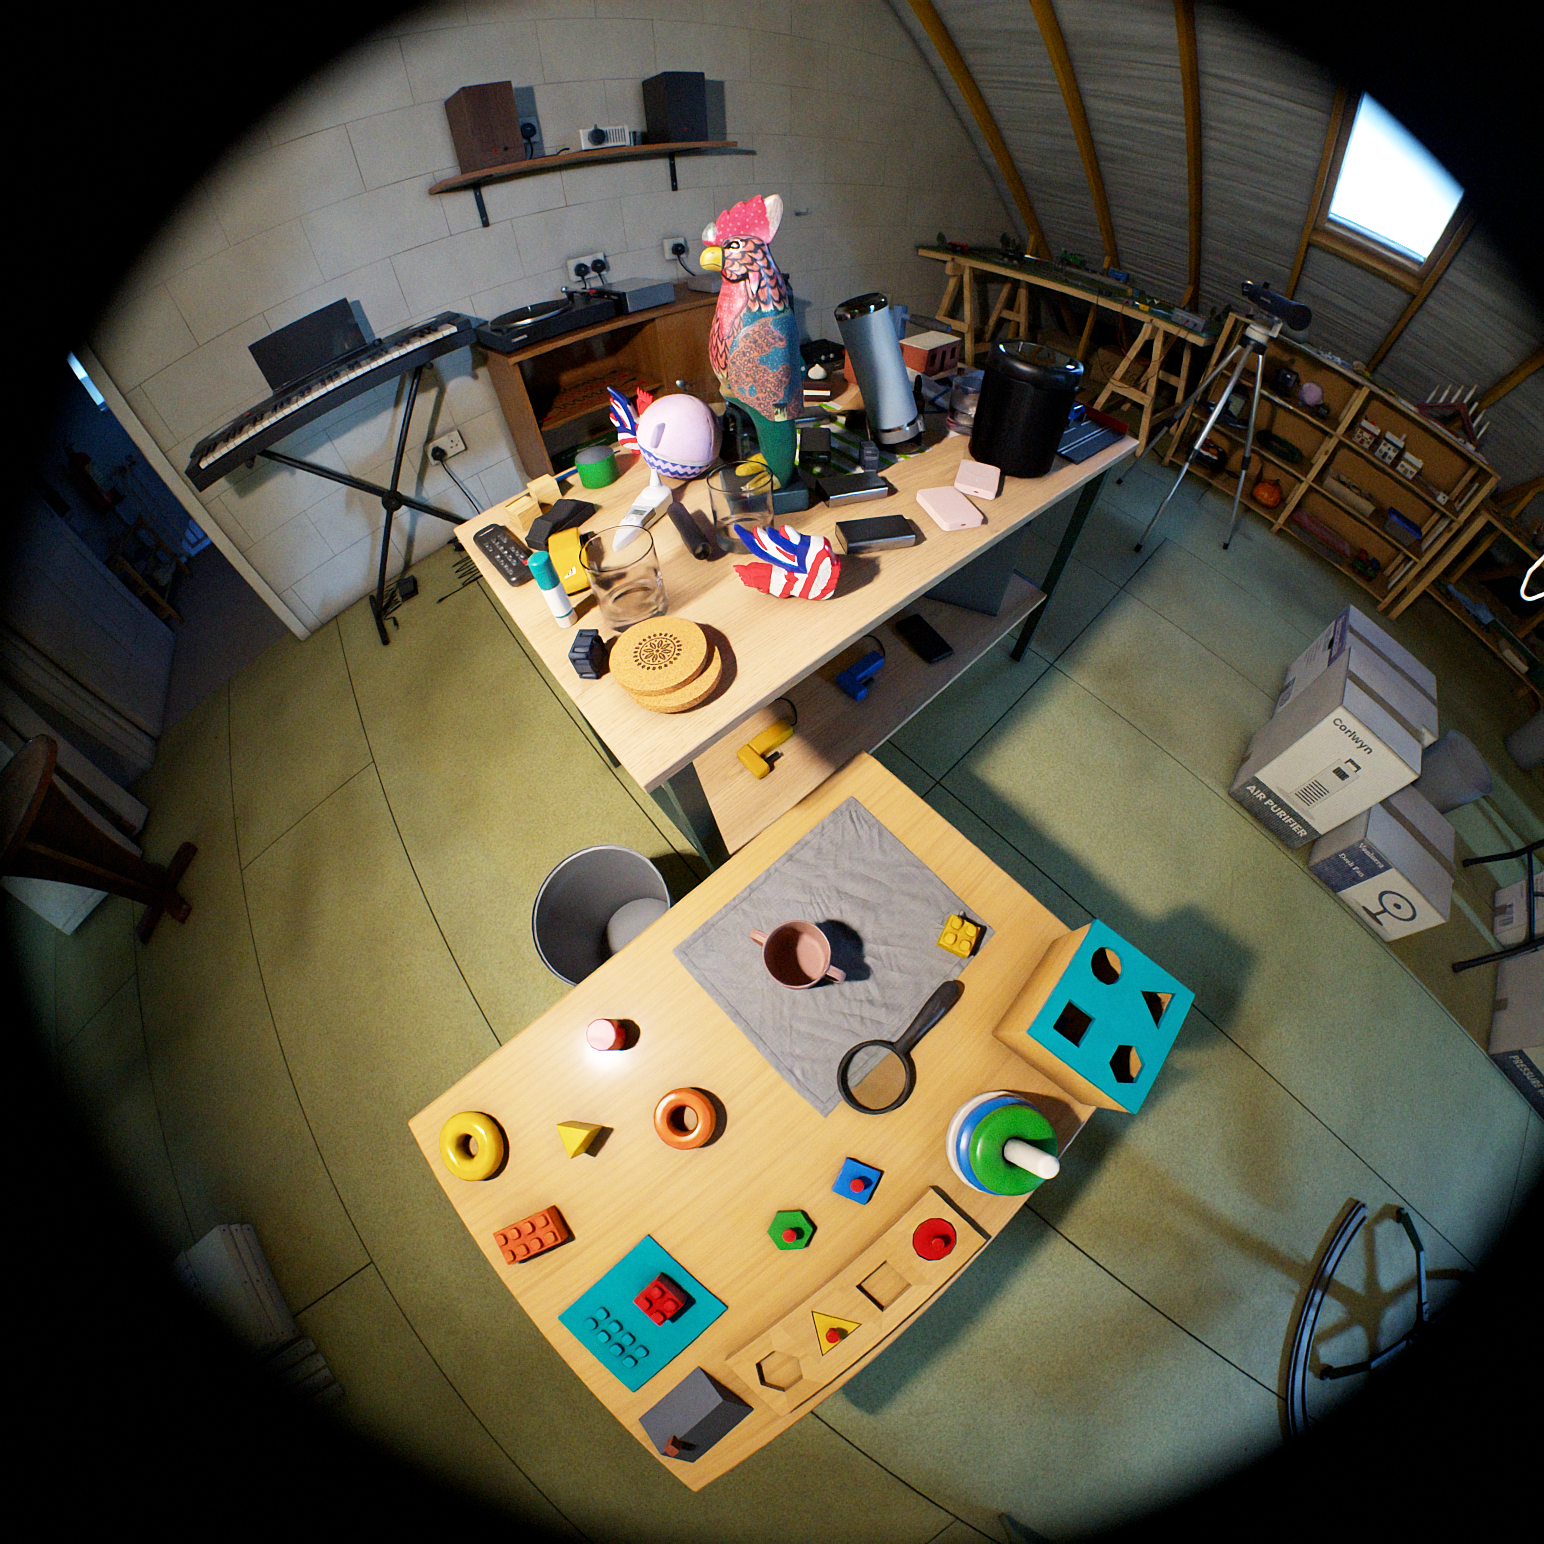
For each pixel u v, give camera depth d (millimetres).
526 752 1306
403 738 1318
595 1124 474
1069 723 1401
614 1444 472
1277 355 1818
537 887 1108
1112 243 2256
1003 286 3085
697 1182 449
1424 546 1632
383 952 985
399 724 1345
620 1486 416
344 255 888
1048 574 1243
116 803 953
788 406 550
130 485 1478
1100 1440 464
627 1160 456
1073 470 792
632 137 1087
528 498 653
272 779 1215
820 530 652
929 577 606
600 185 1258
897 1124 490
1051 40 999
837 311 598
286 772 1233
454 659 1488
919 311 2785
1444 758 1067
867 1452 492
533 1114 472
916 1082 515
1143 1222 727
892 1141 480
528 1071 499
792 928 579
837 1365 331
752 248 398
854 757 745
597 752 1339
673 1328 352
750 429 820
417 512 1660
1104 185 1819
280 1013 859
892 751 1337
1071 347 3474
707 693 485
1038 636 1585
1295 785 1085
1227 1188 740
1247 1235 673
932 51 1350
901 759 1324
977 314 3145
